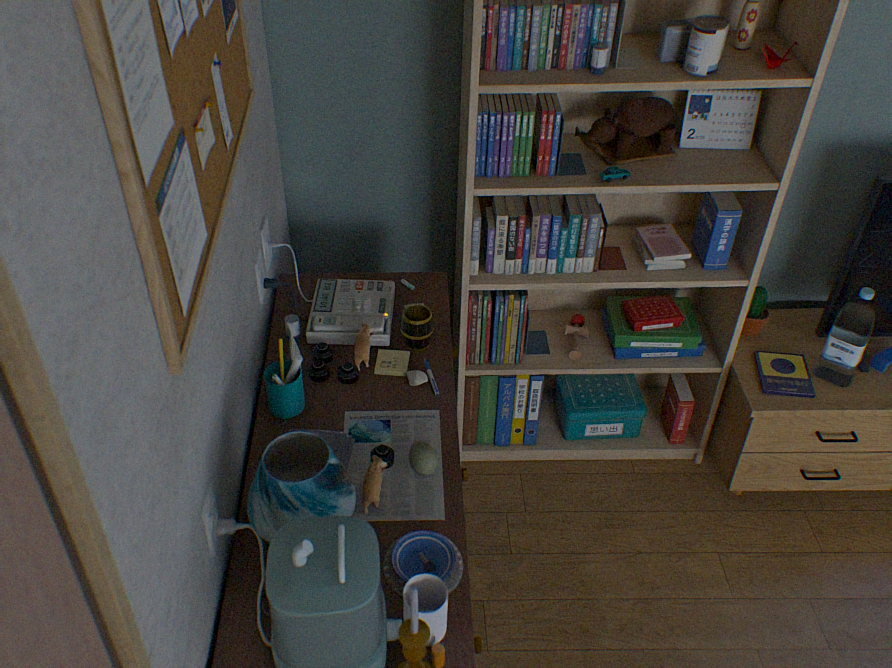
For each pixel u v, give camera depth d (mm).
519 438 2857
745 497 2810
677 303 2719
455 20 2251
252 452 1869
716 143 2363
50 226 876
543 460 2912
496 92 2056
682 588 2559
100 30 981
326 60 2307
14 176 800
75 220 941
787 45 2199
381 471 1748
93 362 987
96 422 995
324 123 2420
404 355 2085
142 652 1151
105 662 1078
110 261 1047
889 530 2725
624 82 2055
